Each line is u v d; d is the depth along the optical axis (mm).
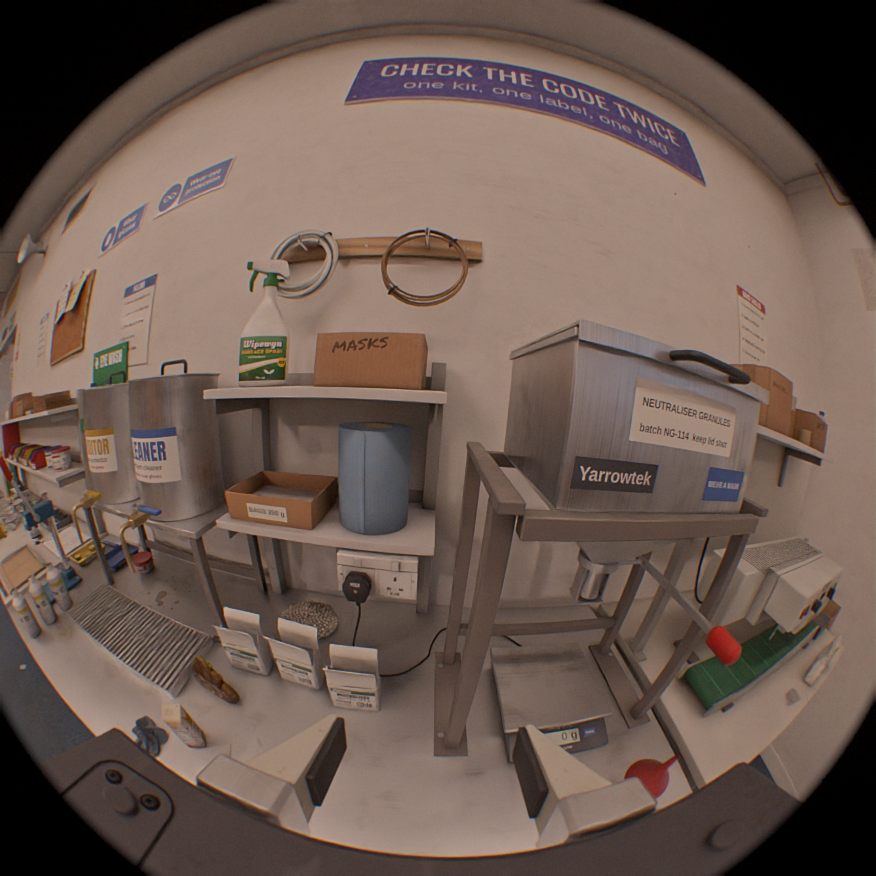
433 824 240
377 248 562
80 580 477
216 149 421
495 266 587
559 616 766
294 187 513
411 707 481
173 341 617
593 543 330
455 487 723
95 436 427
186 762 222
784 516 759
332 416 680
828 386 523
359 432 497
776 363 592
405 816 253
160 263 540
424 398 455
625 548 346
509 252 576
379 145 481
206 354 633
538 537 250
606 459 252
